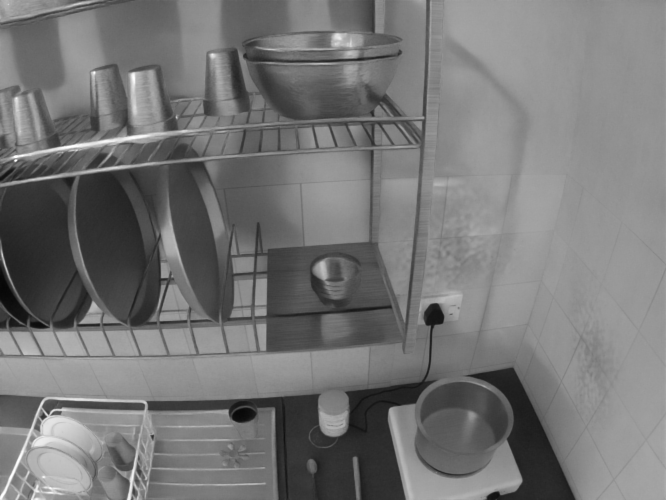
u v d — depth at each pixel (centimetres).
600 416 80.3
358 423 111.9
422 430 88.0
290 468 100.5
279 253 91.0
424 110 49.8
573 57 78.2
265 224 92.4
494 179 92.0
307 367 114.6
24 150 53.1
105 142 47.4
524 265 105.4
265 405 117.3
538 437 103.0
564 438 94.5
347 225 94.4
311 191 89.5
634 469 67.1
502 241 100.8
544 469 94.4
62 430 90.9
